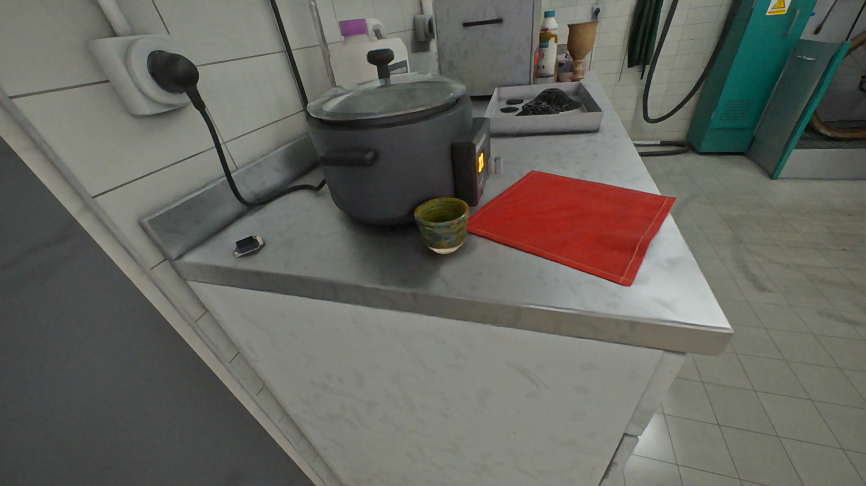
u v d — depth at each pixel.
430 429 0.507
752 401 1.048
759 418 1.005
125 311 0.388
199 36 0.436
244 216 0.499
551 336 0.307
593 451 0.412
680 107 2.619
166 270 0.421
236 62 0.490
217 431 0.519
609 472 0.433
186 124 0.429
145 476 0.424
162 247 0.403
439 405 0.451
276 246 0.417
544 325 0.301
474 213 0.433
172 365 0.445
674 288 0.290
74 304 0.344
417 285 0.328
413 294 0.325
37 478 0.329
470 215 0.433
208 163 0.462
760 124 2.363
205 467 0.505
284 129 0.591
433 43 1.285
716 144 2.546
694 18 2.402
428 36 1.117
